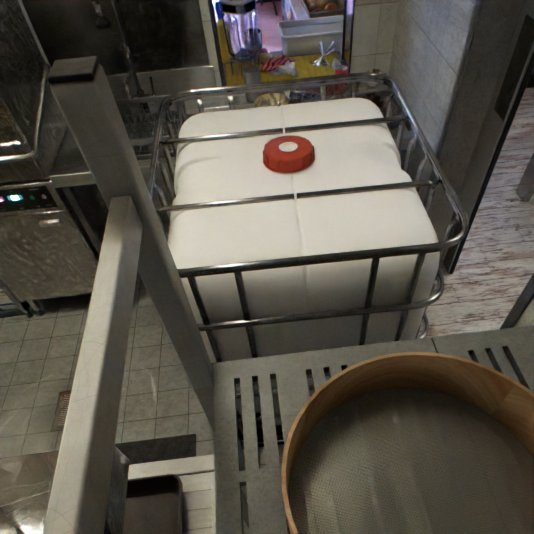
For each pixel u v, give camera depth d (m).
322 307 1.298
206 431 2.199
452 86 1.633
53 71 0.230
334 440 0.420
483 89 1.584
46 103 2.026
